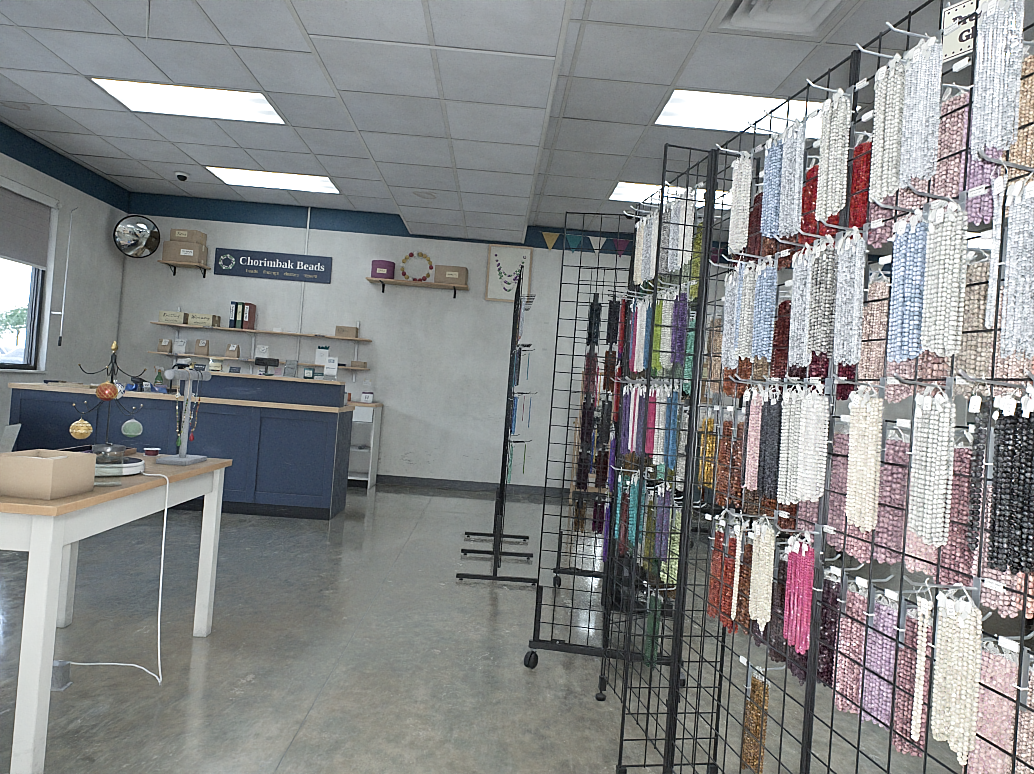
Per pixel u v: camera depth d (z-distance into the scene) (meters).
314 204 7.474
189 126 5.344
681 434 2.117
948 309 1.069
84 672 2.489
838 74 3.740
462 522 5.774
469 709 2.433
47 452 2.043
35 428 5.371
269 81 4.404
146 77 4.488
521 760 2.124
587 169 5.629
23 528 1.822
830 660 1.371
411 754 2.109
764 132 4.618
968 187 1.122
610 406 4.096
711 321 2.041
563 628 3.351
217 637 2.907
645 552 2.322
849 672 1.301
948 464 1.098
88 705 2.255
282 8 3.507
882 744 2.411
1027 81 1.027
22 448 5.366
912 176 1.171
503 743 2.217
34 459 1.861
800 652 1.356
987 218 1.075
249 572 3.876
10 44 4.159
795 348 1.469
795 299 1.483
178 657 2.678
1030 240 0.939
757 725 1.607
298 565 4.095
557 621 3.448
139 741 2.064
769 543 1.508
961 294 1.064
